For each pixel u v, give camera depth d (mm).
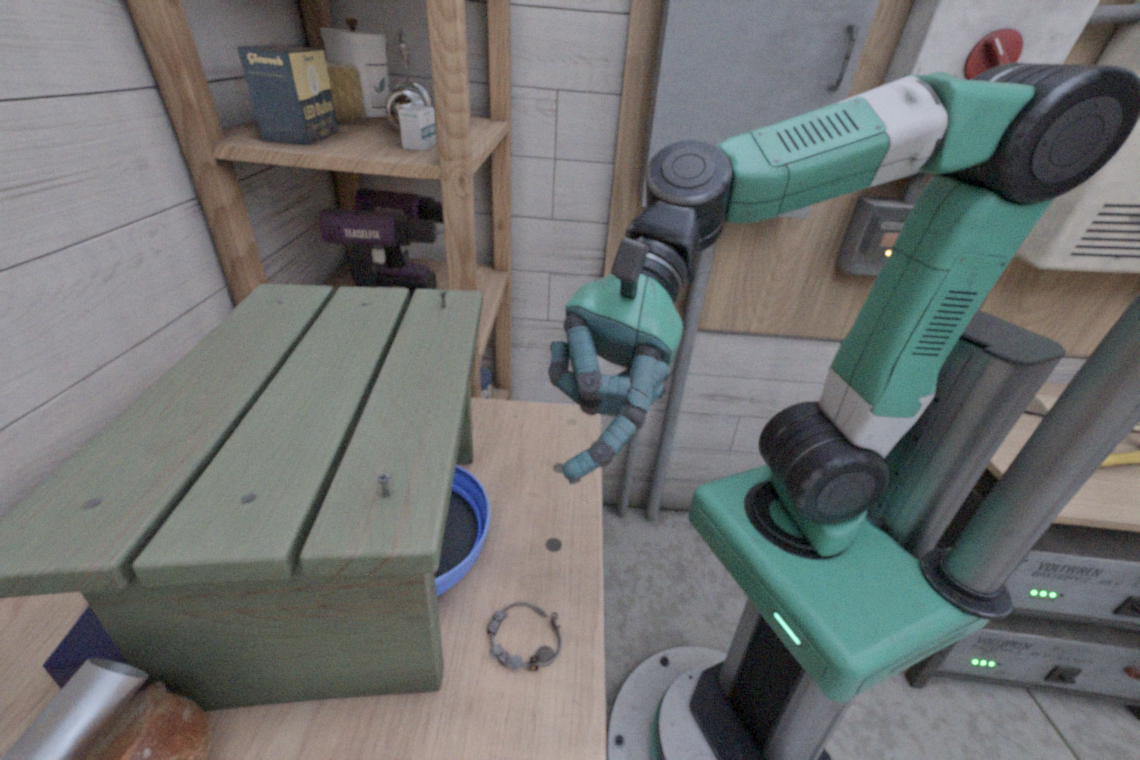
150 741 346
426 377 457
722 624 1493
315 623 391
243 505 331
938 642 639
